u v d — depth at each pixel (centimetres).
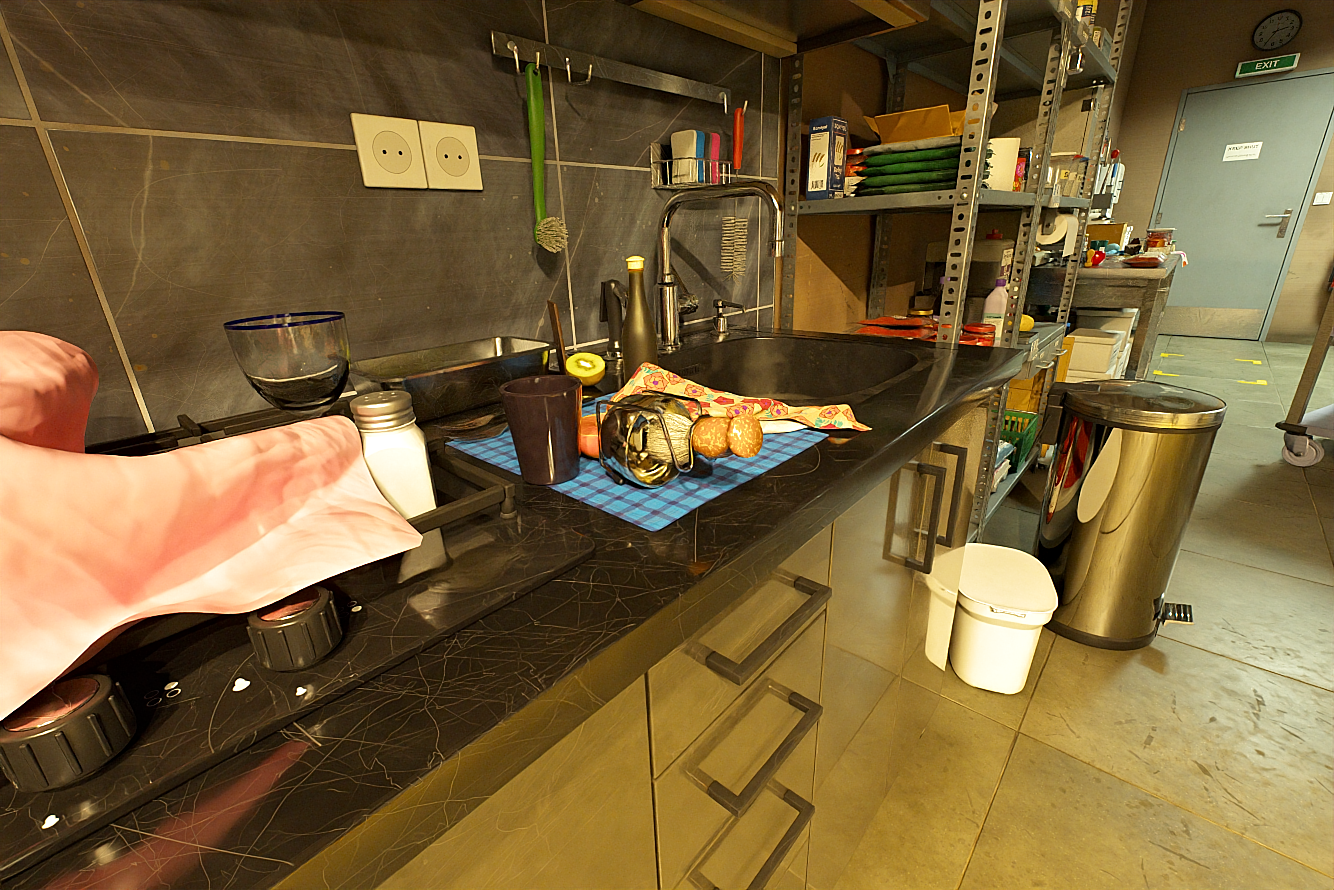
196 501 28.2
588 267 102.8
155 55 57.1
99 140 55.5
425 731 25.3
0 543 22.6
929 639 103.0
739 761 53.8
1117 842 104.3
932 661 108.9
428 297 82.5
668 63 106.8
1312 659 144.7
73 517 24.2
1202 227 503.2
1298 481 239.3
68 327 56.6
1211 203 495.4
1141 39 496.1
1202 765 118.2
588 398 72.5
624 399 47.4
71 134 54.1
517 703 26.6
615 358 99.2
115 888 19.5
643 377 65.5
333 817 21.6
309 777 23.3
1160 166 510.2
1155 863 100.7
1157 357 457.5
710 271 128.5
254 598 28.3
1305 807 109.0
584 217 99.9
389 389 65.4
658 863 46.7
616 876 42.1
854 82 159.6
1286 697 133.8
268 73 63.9
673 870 48.5
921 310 193.0
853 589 67.4
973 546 153.9
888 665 86.0
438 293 83.5
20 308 54.0
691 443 42.4
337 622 29.2
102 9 53.9
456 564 36.7
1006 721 130.6
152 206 59.2
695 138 105.5
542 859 35.4
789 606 54.9
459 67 79.1
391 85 73.3
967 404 75.0
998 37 106.3
